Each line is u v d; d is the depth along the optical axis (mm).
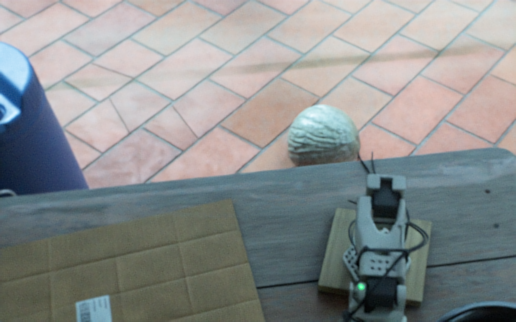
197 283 998
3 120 1456
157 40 2662
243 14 2781
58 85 2483
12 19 2731
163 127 2353
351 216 1065
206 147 2296
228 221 1072
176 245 1041
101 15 2759
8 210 1083
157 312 966
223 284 998
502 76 2562
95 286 991
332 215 1089
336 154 2045
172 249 1036
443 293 1000
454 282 1012
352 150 2064
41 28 2696
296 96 2468
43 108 1552
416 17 2796
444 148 2314
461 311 887
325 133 2022
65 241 1042
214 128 2359
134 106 2418
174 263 1020
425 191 1125
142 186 1120
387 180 783
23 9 2775
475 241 1061
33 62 2563
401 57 2623
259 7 2814
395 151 2300
